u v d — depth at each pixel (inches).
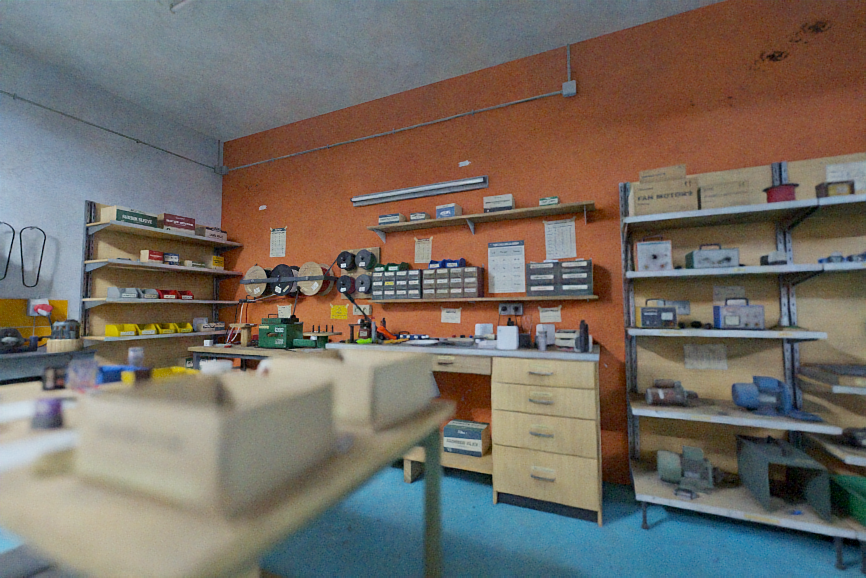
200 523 18.66
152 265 122.11
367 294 126.29
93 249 119.15
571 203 94.15
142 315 131.82
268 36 100.51
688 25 92.48
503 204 102.50
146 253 124.74
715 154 88.72
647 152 94.70
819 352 78.23
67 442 30.14
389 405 33.66
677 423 87.85
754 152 85.65
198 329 141.21
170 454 19.54
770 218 79.73
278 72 115.67
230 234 158.07
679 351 88.47
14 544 70.08
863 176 76.89
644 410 75.59
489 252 110.25
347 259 125.95
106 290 122.46
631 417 91.29
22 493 21.85
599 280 97.70
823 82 81.31
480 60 110.63
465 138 115.69
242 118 143.11
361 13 92.91
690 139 90.99
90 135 120.42
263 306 147.74
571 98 103.16
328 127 138.87
